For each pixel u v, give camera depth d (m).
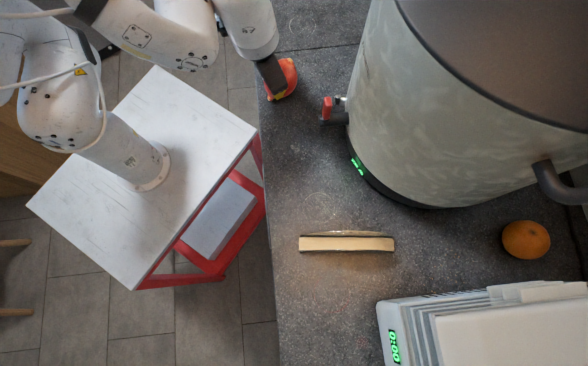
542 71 0.241
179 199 0.706
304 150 0.655
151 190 0.713
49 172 1.464
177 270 1.479
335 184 0.635
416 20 0.264
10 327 1.424
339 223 0.614
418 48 0.280
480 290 0.536
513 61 0.245
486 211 0.616
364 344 0.556
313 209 0.622
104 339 1.404
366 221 0.614
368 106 0.429
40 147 1.426
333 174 0.640
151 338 1.402
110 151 0.544
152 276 0.747
